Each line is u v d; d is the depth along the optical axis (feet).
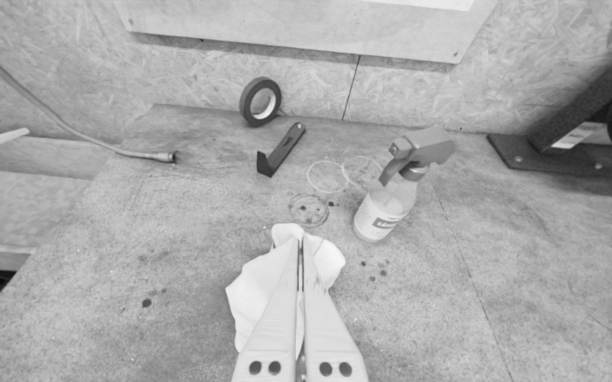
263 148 1.762
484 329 1.088
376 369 0.965
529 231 1.454
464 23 1.386
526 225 1.482
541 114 1.914
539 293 1.213
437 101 1.873
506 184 1.701
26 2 1.474
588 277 1.288
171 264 1.174
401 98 1.870
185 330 1.004
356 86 1.808
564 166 1.807
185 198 1.429
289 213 1.414
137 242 1.234
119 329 0.989
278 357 0.250
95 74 1.856
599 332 1.115
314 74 1.749
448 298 1.165
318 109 2.002
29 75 1.898
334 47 1.539
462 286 1.208
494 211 1.535
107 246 1.209
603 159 1.972
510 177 1.751
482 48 1.536
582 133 1.689
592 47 1.494
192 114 1.965
